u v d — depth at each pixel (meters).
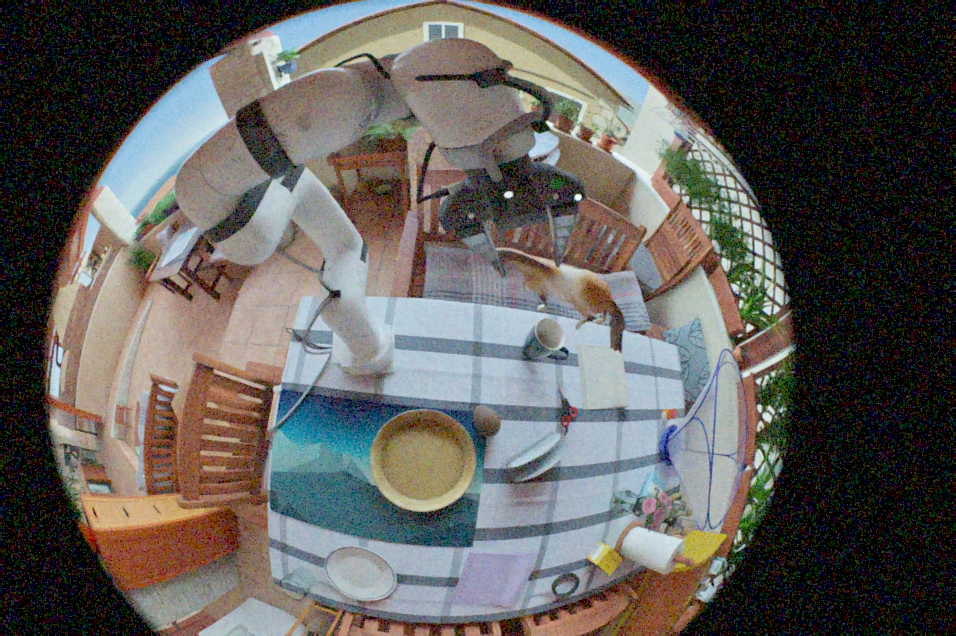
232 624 0.464
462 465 0.520
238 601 0.856
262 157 0.085
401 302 0.644
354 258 0.361
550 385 0.573
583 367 0.579
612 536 0.431
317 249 1.693
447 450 0.531
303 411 0.568
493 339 0.609
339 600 0.415
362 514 0.496
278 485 0.513
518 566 0.431
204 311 1.939
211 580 0.660
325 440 0.548
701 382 0.631
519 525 0.477
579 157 1.053
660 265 0.955
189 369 1.019
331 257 0.359
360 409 0.567
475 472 0.520
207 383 0.551
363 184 1.537
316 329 0.631
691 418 0.296
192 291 2.053
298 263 0.329
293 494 0.507
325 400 0.575
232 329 1.526
